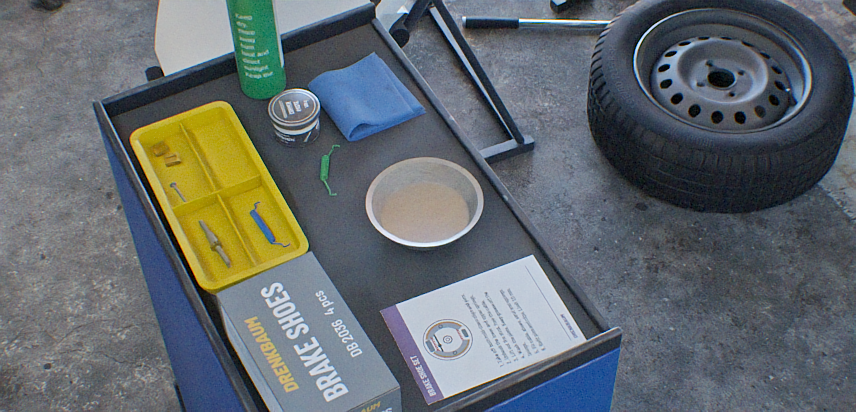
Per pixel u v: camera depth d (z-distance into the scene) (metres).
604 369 1.588
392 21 2.512
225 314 1.519
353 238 1.681
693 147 2.804
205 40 2.902
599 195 2.978
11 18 3.410
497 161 3.045
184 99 1.850
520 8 3.400
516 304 1.608
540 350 1.564
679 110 2.938
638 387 2.645
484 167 1.745
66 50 3.325
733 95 3.180
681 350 2.705
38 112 3.182
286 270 1.541
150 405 2.636
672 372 2.666
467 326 1.588
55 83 3.247
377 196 1.686
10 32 3.374
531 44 3.307
